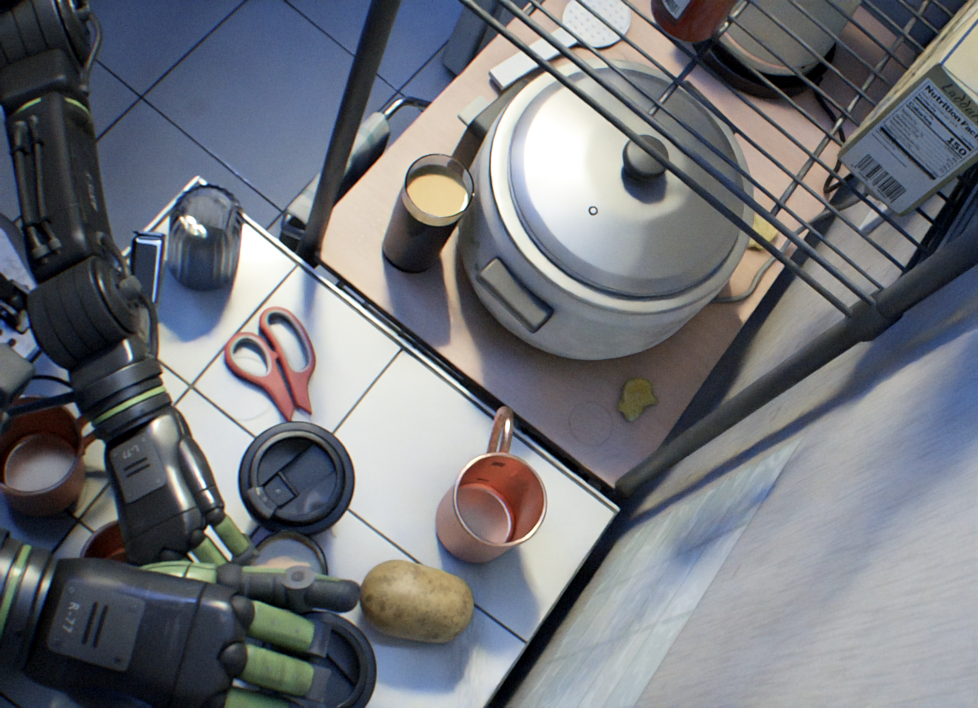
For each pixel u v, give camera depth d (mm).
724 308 1351
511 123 1120
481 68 1305
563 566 1199
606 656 961
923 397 729
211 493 850
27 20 926
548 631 1253
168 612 560
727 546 876
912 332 847
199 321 1111
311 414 1129
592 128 1123
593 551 1348
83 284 827
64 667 546
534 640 1288
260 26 2063
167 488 841
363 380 1164
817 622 625
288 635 593
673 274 1131
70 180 877
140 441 845
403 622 1060
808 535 737
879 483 691
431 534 1153
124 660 549
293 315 1138
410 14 2192
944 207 888
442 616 1070
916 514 611
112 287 841
